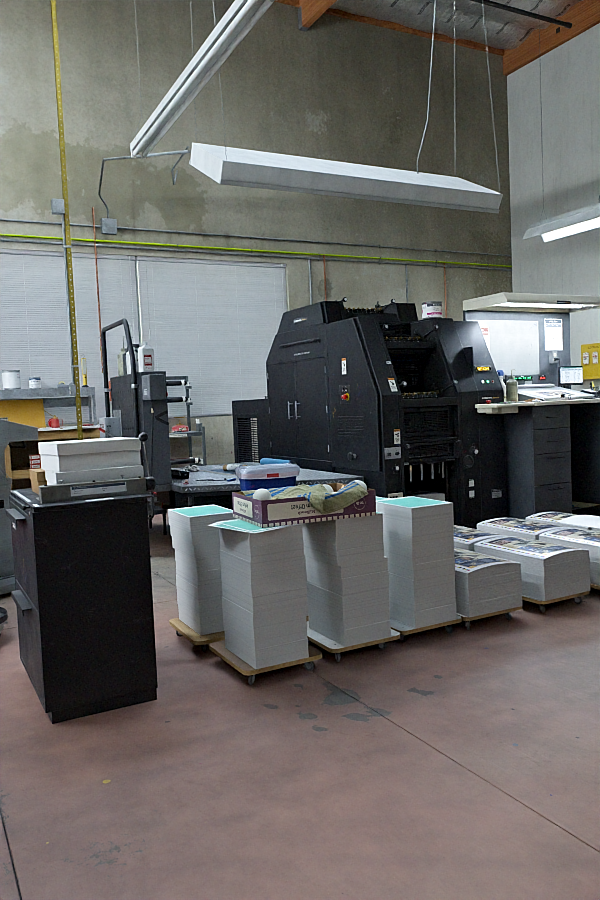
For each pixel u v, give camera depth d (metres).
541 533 4.158
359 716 2.526
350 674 2.914
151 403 5.250
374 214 9.398
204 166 5.136
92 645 2.624
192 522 3.218
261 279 8.717
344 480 5.309
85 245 7.705
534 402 5.539
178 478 5.768
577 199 9.434
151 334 8.116
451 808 1.940
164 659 3.182
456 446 5.509
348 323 5.438
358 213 9.285
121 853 1.807
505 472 5.788
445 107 9.870
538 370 6.557
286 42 8.738
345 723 2.476
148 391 5.156
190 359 8.337
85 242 7.726
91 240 7.729
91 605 2.618
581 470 6.235
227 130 8.426
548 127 9.768
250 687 2.826
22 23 7.367
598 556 3.778
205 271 8.387
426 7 9.034
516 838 1.797
